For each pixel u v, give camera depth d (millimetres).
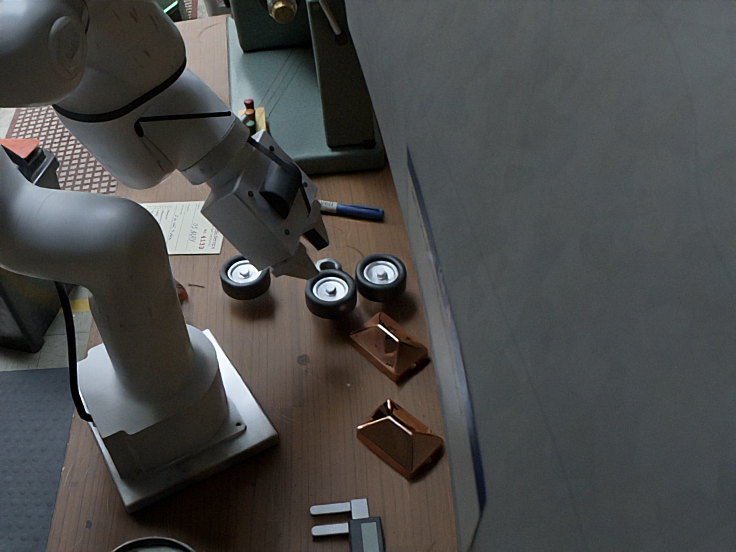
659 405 95
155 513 741
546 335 130
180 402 704
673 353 95
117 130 591
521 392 134
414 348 728
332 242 893
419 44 215
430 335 216
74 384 750
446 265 177
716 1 92
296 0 1061
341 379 762
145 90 573
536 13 150
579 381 117
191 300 913
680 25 101
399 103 224
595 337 115
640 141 110
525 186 147
